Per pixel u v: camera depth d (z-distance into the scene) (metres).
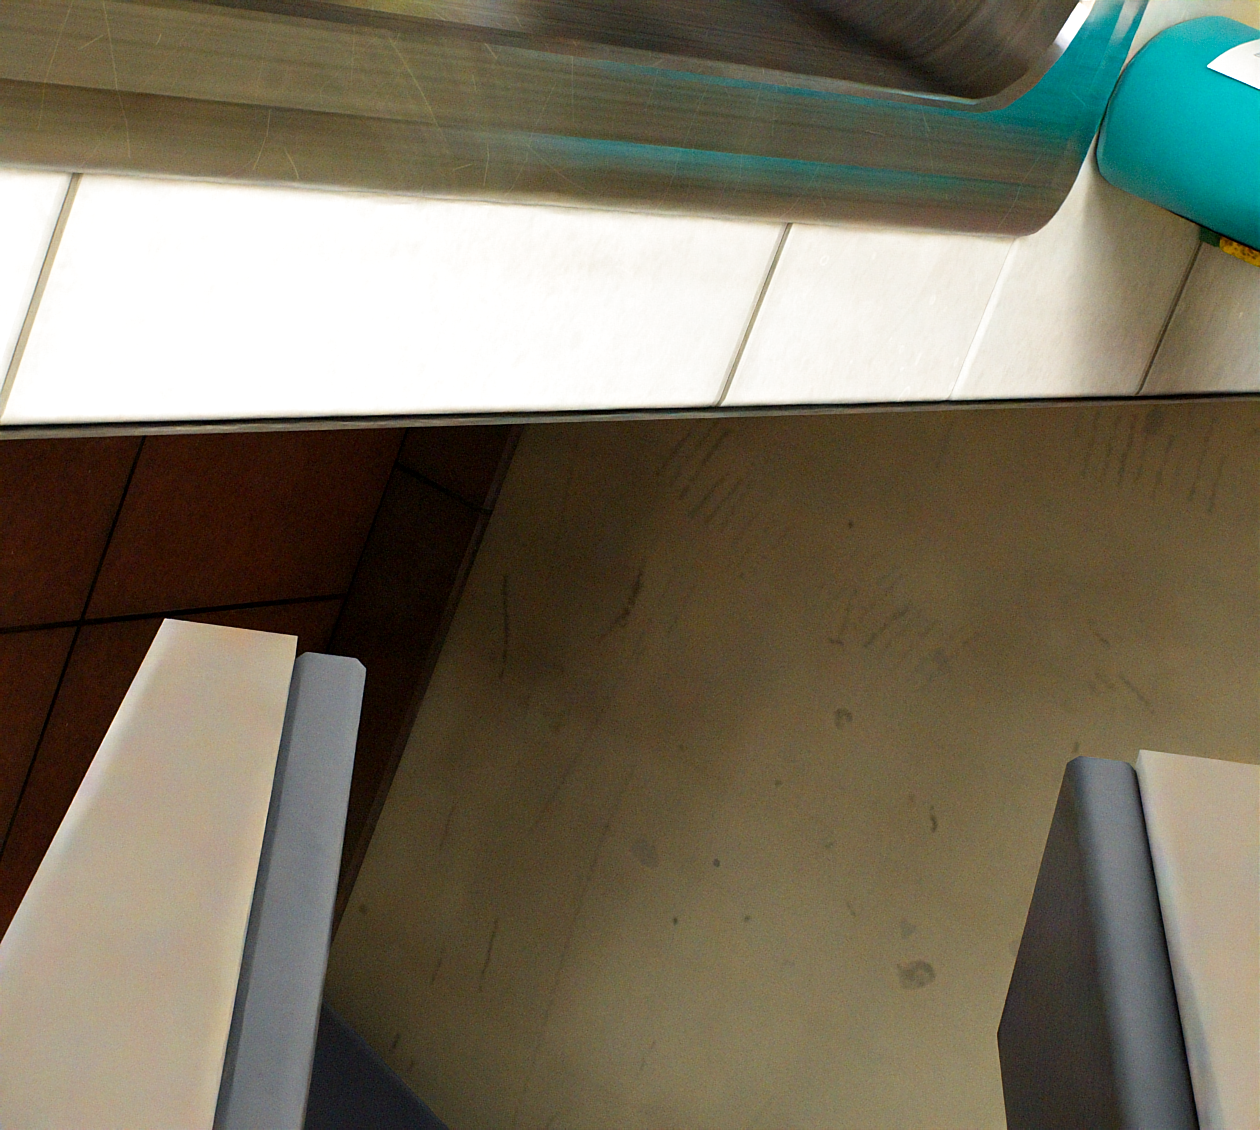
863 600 2.285
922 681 2.267
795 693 2.313
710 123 0.888
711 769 2.346
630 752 2.376
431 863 2.459
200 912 0.087
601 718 2.386
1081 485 2.207
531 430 2.403
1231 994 0.090
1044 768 2.228
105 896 0.087
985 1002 2.256
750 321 0.959
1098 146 1.098
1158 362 1.229
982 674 2.246
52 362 0.713
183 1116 0.080
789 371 0.993
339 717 0.097
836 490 2.291
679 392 0.944
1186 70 1.084
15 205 0.682
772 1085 2.335
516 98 0.808
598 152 0.848
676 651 2.355
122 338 0.729
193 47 0.702
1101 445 2.199
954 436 2.248
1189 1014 0.090
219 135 0.719
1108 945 0.093
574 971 2.406
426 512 2.436
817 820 2.309
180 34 0.697
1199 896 0.094
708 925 2.353
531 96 0.813
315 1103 2.461
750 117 0.904
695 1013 2.361
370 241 0.789
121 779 0.091
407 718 2.453
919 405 1.078
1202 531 2.169
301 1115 0.083
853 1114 2.306
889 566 2.275
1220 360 1.280
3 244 0.684
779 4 1.026
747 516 2.324
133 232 0.717
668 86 0.863
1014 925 2.243
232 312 0.757
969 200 1.032
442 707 2.449
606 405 0.914
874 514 2.279
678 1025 2.368
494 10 0.815
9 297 0.693
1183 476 2.174
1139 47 1.095
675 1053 2.370
